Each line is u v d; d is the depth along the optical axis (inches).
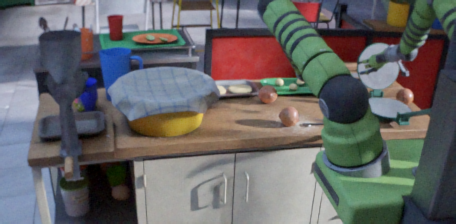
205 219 81.85
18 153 133.11
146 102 68.15
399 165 55.54
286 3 55.37
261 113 81.82
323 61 50.06
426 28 67.15
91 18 242.72
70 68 59.09
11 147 135.48
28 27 228.56
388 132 80.85
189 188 77.81
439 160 44.96
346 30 94.96
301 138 77.11
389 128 81.49
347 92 48.33
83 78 64.76
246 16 258.49
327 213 88.31
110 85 80.03
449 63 46.77
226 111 81.46
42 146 66.45
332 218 89.26
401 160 56.49
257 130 76.89
